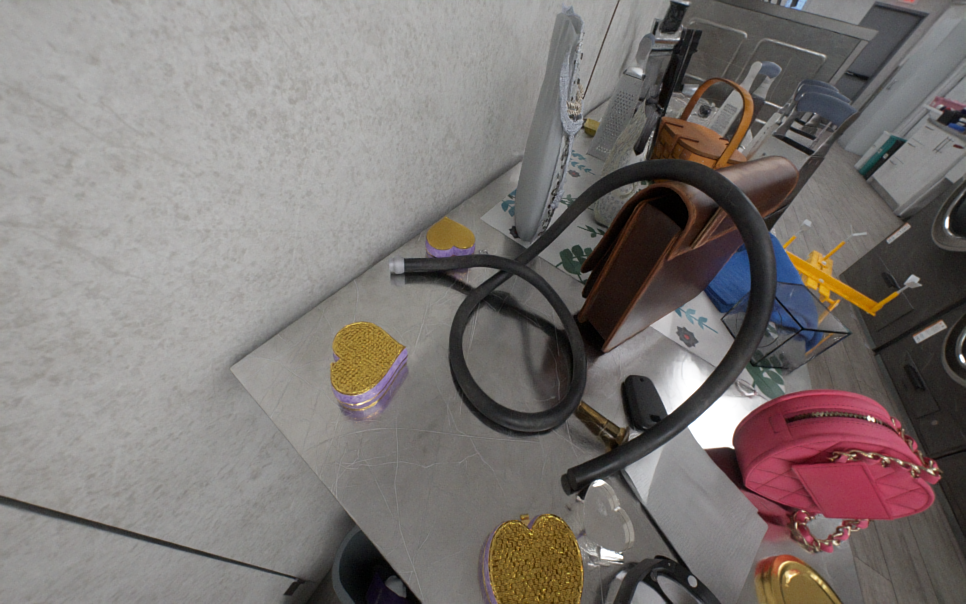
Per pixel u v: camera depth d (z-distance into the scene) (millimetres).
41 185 154
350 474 247
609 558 230
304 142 259
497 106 508
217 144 208
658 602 230
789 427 250
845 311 2392
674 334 418
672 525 262
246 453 361
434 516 239
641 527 260
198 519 342
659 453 294
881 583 1190
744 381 384
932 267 2015
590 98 999
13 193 148
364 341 295
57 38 140
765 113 1632
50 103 146
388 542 224
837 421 230
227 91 201
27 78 138
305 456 249
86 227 174
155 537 304
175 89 180
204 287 241
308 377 291
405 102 335
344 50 254
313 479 528
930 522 1390
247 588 498
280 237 278
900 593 1179
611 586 231
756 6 1477
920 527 1366
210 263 237
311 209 293
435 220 498
